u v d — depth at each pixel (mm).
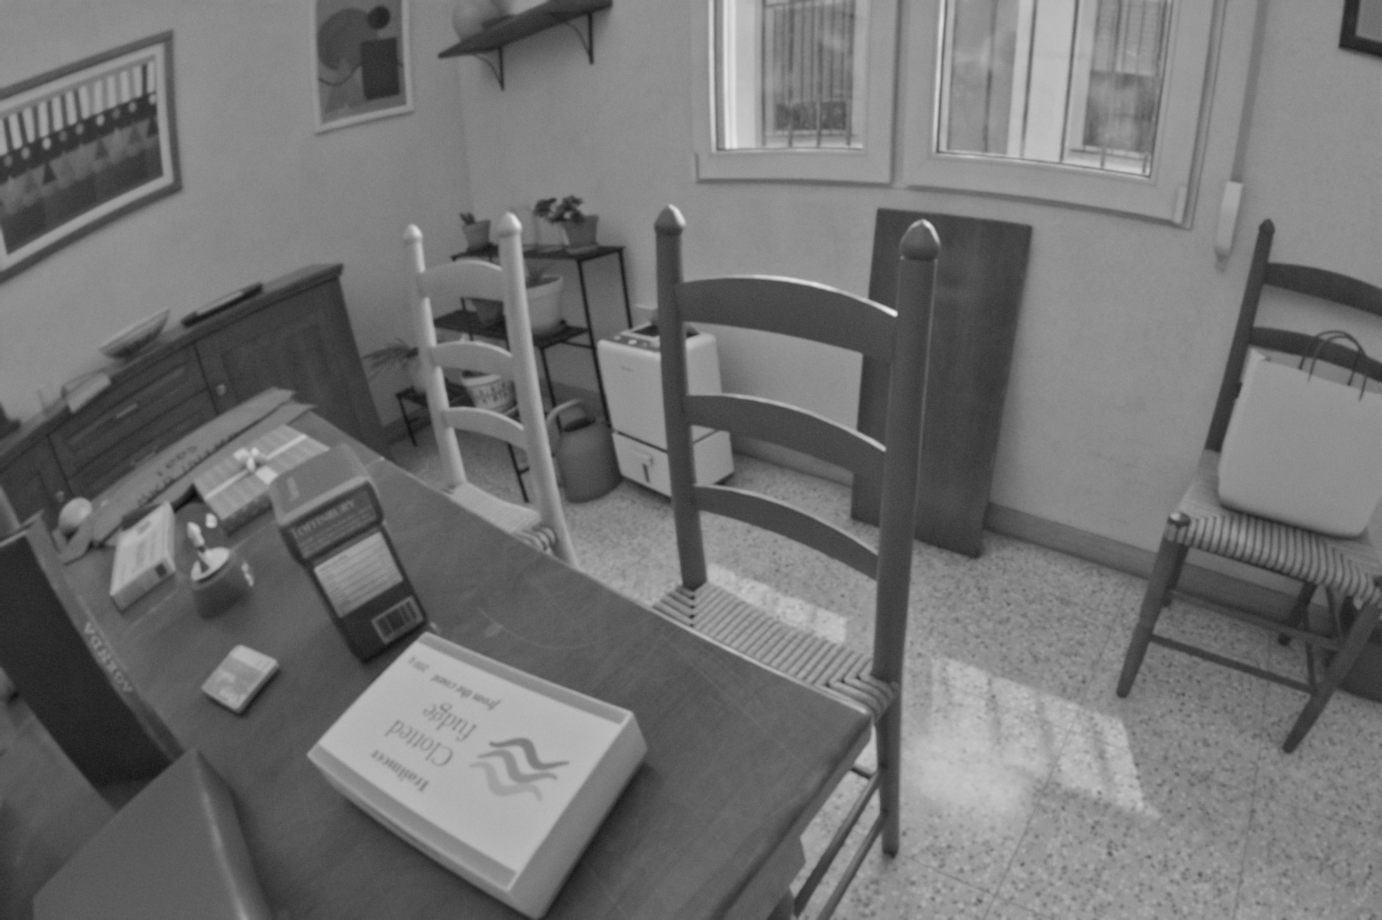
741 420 727
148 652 283
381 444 1785
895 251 1486
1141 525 1642
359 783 225
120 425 850
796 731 333
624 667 358
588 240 1770
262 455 490
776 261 1692
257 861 203
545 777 250
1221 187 1141
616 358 1619
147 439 954
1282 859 1033
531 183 1927
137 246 874
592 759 262
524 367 836
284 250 1449
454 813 226
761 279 627
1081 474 1644
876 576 718
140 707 193
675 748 316
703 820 284
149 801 171
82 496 754
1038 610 1582
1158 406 1458
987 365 1507
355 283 1778
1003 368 1494
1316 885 984
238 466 494
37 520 116
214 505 427
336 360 1537
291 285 1283
